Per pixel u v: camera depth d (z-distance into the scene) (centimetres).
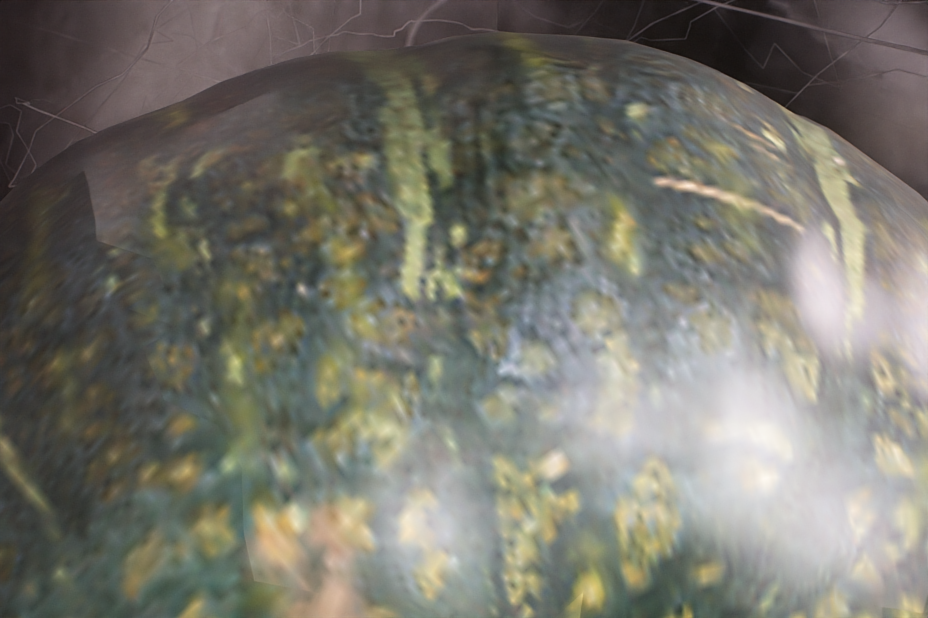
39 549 8.2
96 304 8.6
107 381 8.3
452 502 8.0
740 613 8.2
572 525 8.1
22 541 8.2
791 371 8.4
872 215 9.3
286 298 8.3
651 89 9.2
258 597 7.9
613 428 8.1
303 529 7.9
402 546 7.9
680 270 8.4
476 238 8.5
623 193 8.6
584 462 8.1
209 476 8.0
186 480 8.0
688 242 8.5
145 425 8.1
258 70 10.1
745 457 8.2
